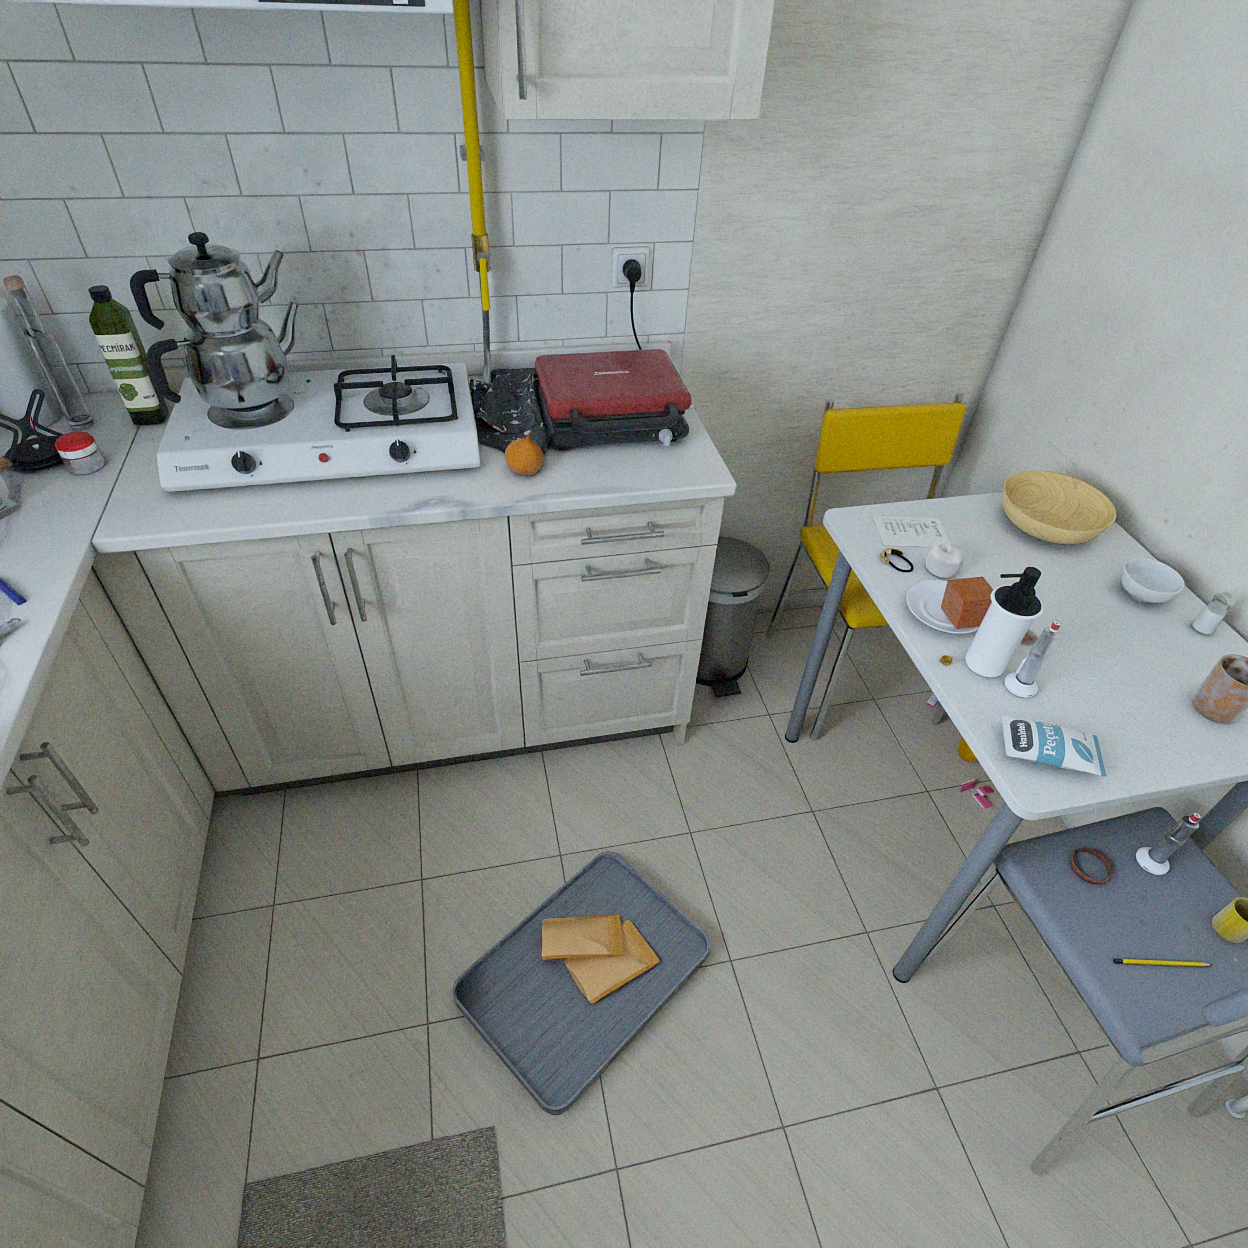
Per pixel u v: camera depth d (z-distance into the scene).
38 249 1.479
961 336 2.048
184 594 1.482
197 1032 1.616
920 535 1.695
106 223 1.474
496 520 1.521
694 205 1.681
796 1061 1.629
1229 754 1.299
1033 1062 1.649
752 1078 1.602
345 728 1.838
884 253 1.847
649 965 1.702
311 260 1.593
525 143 1.534
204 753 1.784
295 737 1.815
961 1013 1.713
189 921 1.643
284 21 1.333
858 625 1.910
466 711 1.881
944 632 1.480
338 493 1.453
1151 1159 1.531
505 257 1.670
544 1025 1.619
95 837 1.304
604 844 1.969
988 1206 1.464
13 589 1.222
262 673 1.660
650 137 1.574
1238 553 1.518
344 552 1.495
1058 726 1.273
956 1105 1.584
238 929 1.772
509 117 1.225
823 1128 1.543
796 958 1.784
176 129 1.401
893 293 1.922
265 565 1.482
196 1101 1.527
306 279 1.615
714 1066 1.614
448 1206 1.421
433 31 1.385
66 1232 1.099
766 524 2.348
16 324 1.467
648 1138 1.518
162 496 1.422
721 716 2.285
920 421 1.995
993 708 1.348
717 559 2.170
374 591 1.574
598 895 1.829
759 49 1.236
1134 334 1.687
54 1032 1.126
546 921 1.773
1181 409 1.600
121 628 1.494
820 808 2.074
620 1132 1.523
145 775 1.522
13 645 1.146
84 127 1.371
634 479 1.532
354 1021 1.645
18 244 1.467
